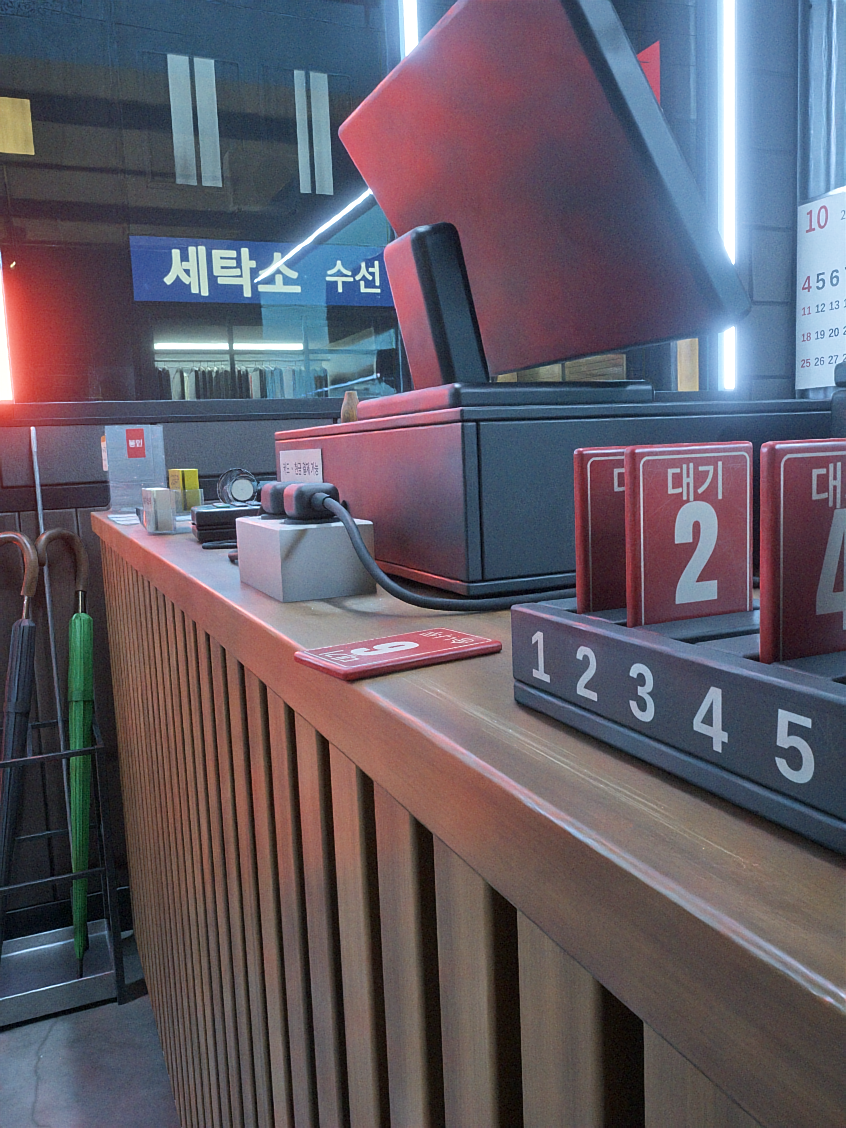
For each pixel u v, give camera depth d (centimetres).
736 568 28.4
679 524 27.4
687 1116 20.1
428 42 66.0
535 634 29.8
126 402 192.3
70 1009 171.7
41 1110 145.1
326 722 39.0
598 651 26.5
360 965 41.7
